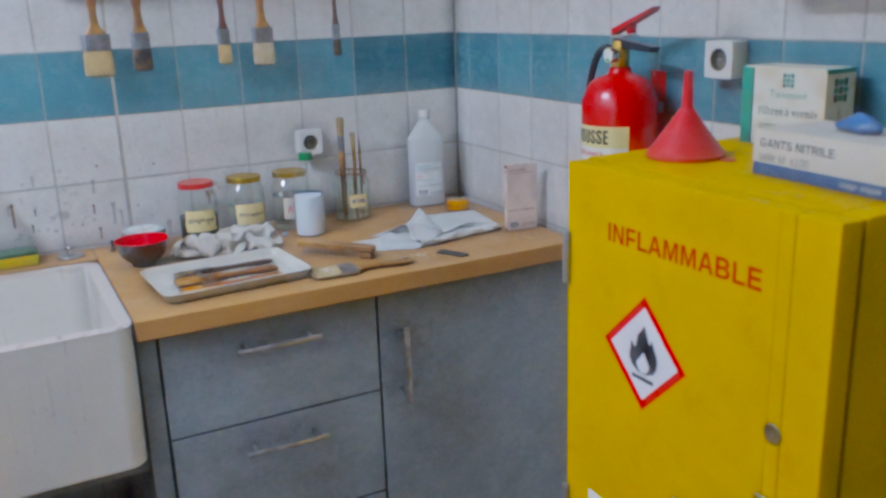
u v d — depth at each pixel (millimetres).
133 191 2088
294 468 1809
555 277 2021
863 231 919
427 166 2350
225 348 1679
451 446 1988
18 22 1896
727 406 1088
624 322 1244
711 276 1077
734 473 1095
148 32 1973
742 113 1396
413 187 2366
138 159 2077
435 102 2416
